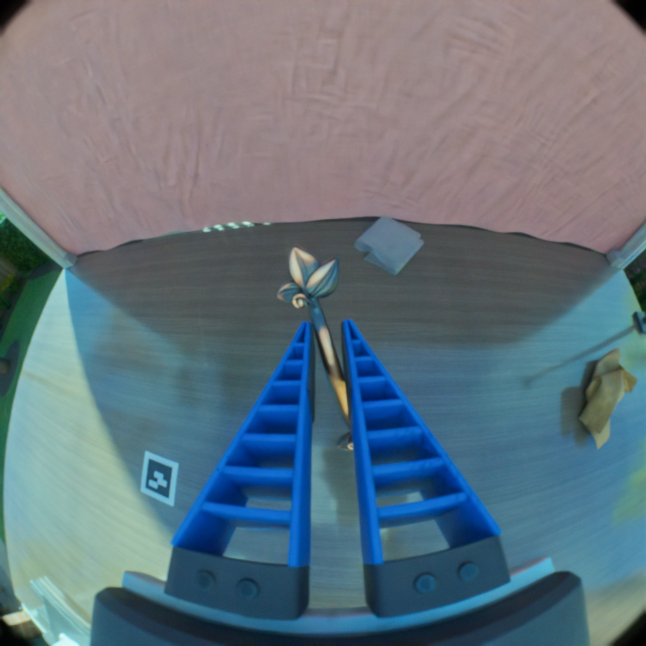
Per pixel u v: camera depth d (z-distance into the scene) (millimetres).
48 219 432
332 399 334
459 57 174
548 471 237
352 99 269
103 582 183
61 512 243
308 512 57
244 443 62
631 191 221
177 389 359
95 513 254
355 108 282
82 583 168
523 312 359
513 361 324
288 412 70
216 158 367
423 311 380
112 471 295
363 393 81
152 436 325
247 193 438
